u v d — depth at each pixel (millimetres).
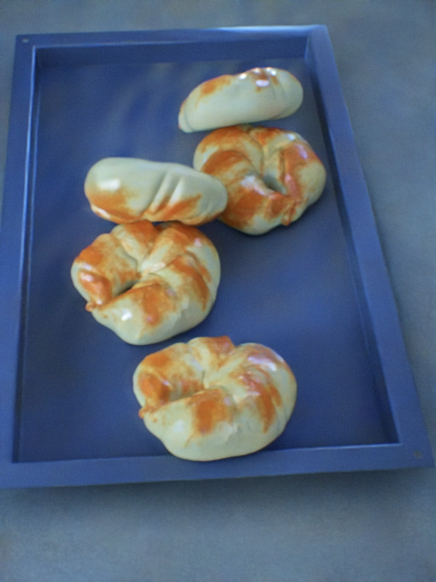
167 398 748
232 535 724
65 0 1144
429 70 1064
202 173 830
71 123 1007
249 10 1132
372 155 980
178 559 712
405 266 888
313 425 781
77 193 944
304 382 807
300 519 732
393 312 818
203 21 1119
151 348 829
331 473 756
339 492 746
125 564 709
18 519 732
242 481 752
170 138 993
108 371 814
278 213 898
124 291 868
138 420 784
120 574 705
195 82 1049
